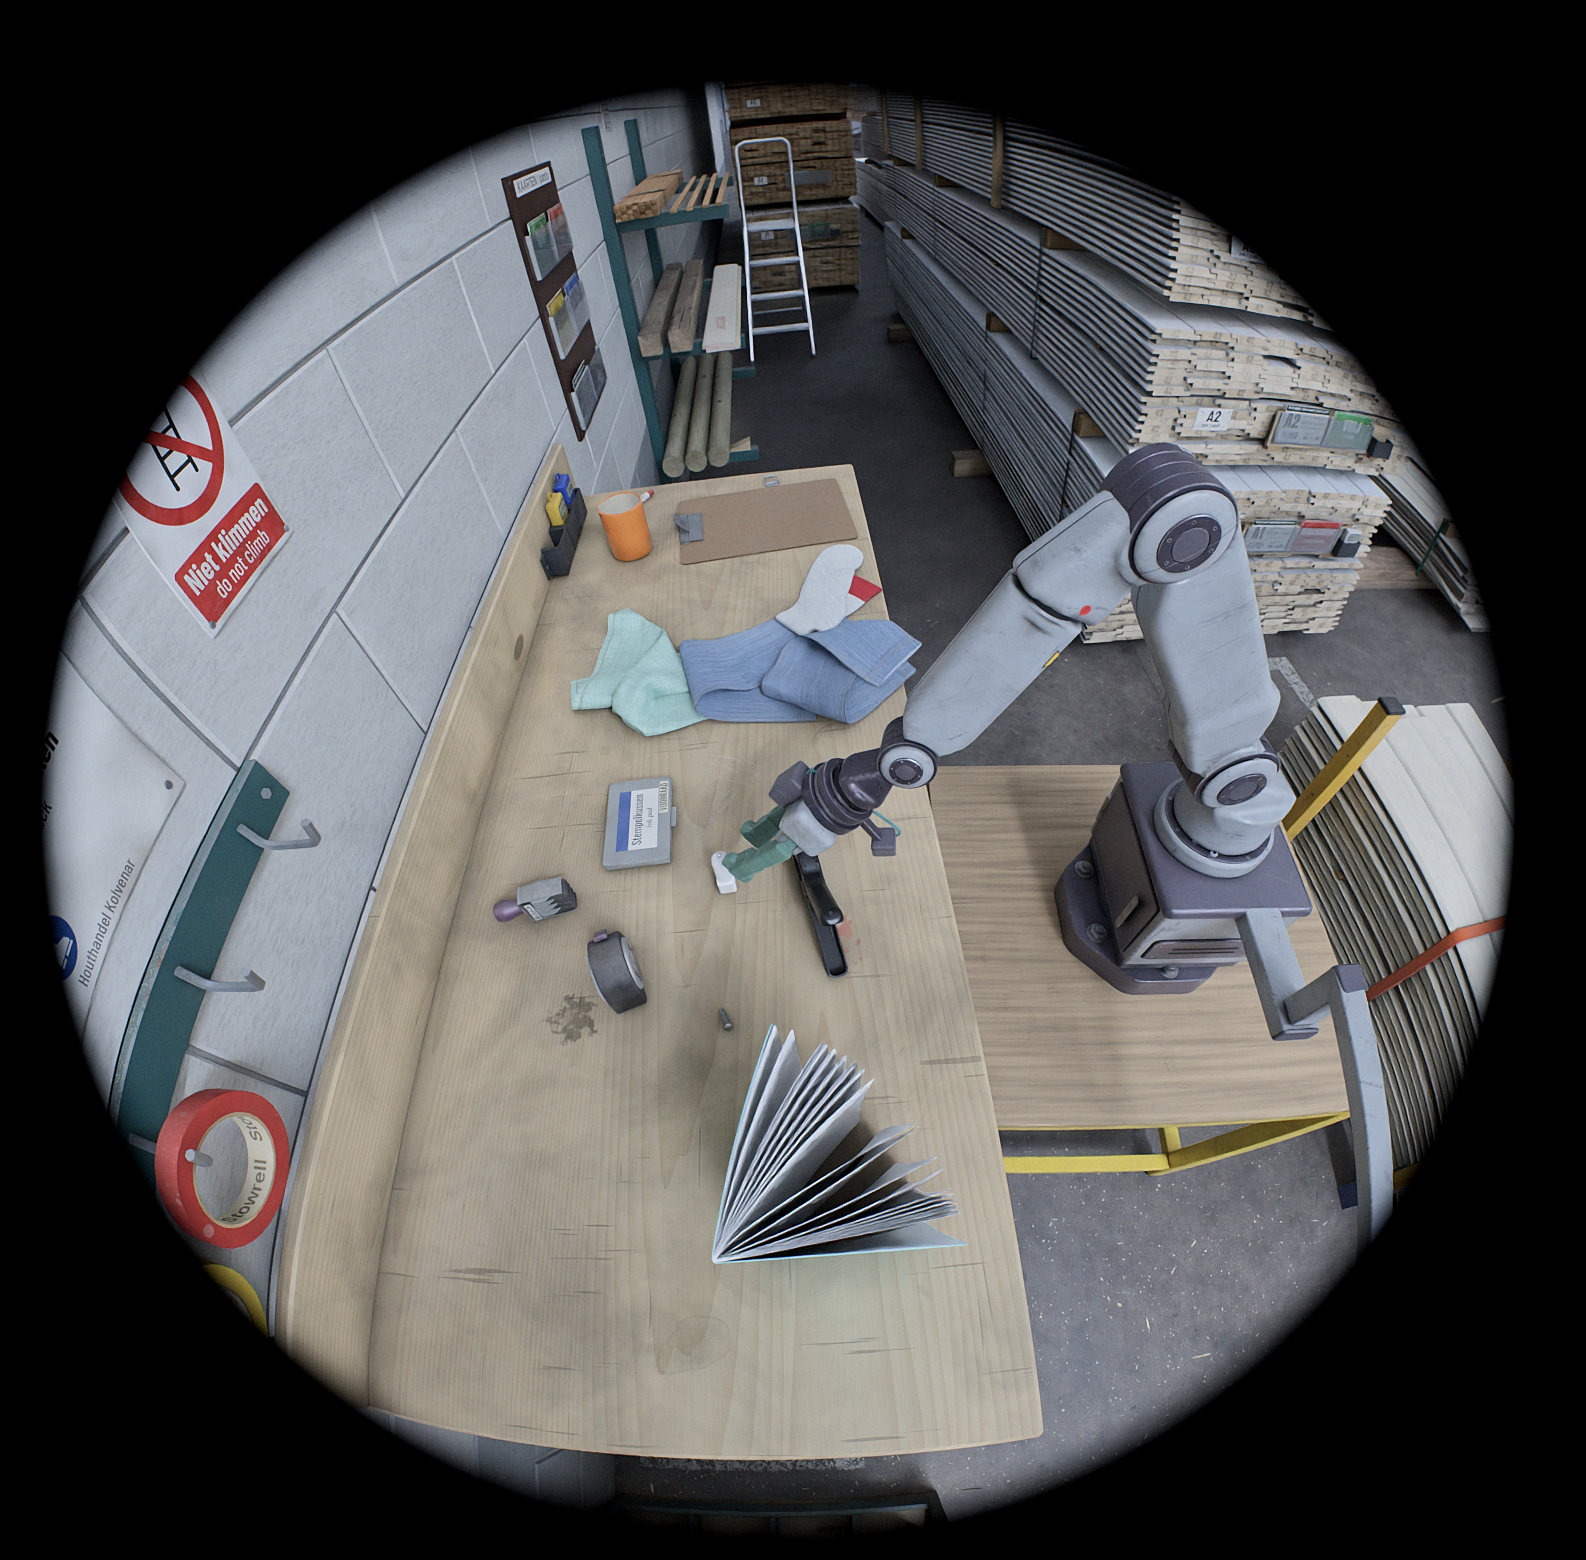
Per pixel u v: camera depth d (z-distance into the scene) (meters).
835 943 0.668
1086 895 0.821
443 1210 0.553
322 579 0.600
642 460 2.112
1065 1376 1.056
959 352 2.922
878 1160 0.553
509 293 1.060
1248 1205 1.183
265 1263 0.431
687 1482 1.002
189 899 0.418
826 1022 0.630
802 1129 0.390
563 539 1.110
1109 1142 1.299
